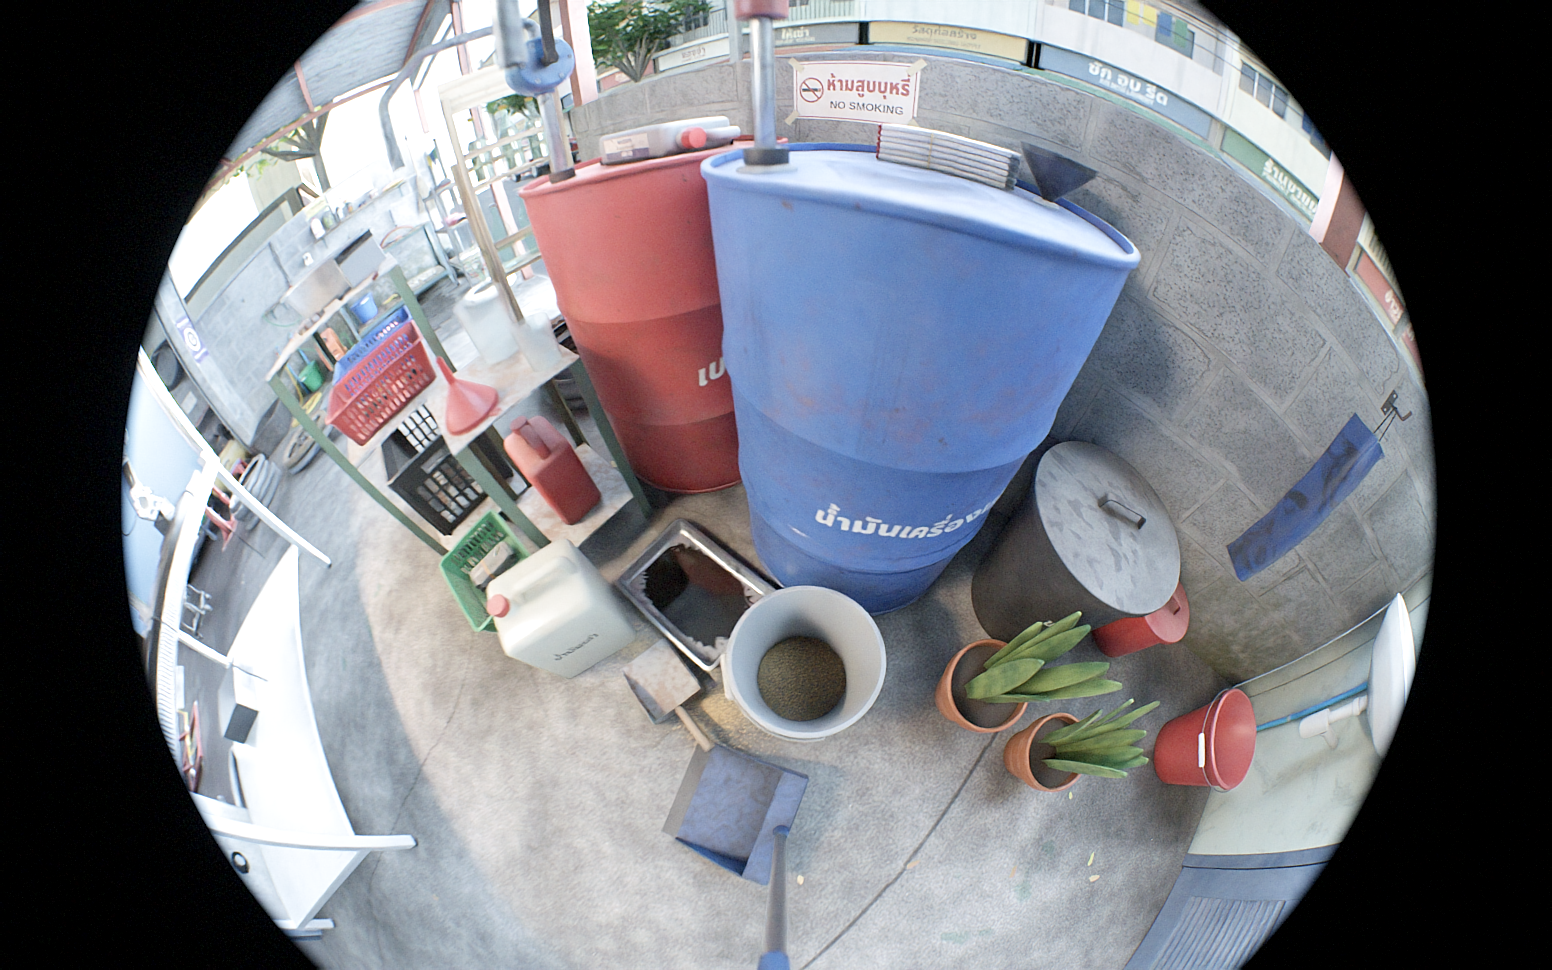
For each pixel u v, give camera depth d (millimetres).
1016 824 612
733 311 443
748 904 553
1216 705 476
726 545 1059
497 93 634
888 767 733
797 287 331
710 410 903
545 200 466
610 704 817
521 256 1307
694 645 904
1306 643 359
